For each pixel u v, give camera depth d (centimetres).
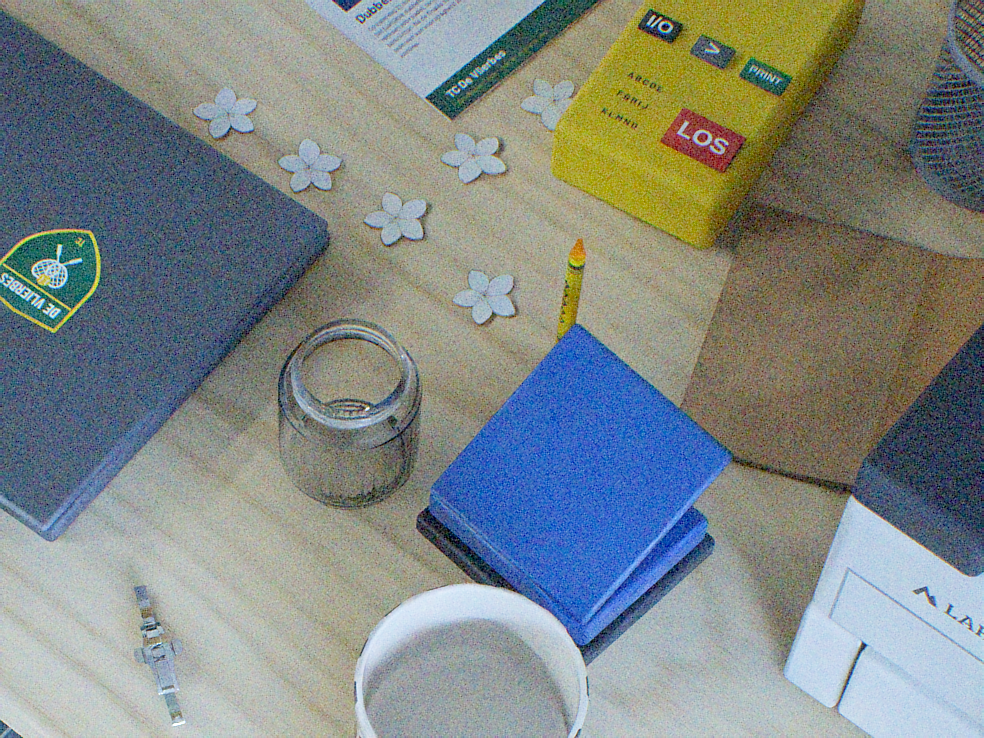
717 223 137.9
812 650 126.2
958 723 121.8
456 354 137.6
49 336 135.0
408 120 143.5
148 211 138.0
